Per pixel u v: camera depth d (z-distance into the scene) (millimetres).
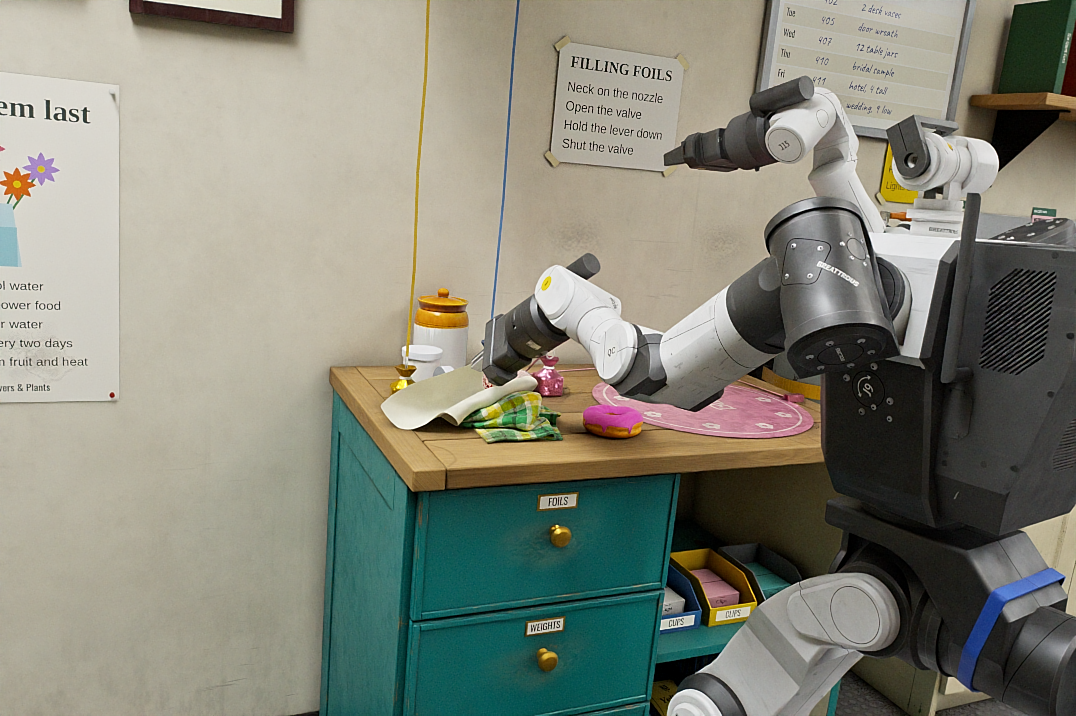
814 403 1843
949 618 943
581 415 1595
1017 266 834
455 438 1402
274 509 1801
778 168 2108
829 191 1338
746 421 1643
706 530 2164
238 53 1581
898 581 996
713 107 1999
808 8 2030
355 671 1626
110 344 1604
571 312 1226
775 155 1320
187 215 1608
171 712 1812
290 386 1757
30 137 1480
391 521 1392
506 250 1876
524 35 1784
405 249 1787
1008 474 851
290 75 1624
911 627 981
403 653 1359
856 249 834
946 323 879
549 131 1853
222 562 1783
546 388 1689
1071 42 2227
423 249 1802
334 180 1699
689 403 1021
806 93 1283
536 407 1447
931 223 982
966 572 925
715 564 1856
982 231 2424
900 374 910
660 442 1480
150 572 1729
